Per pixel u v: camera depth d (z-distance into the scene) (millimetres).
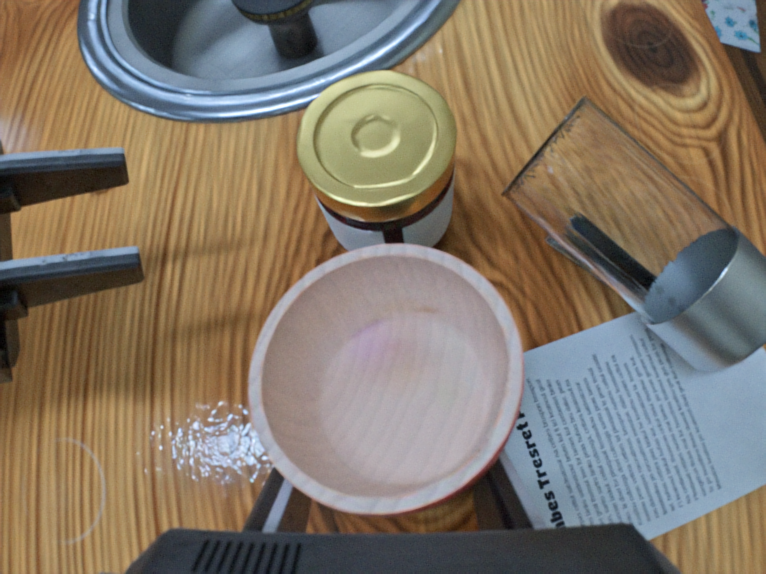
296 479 114
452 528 270
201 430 297
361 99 232
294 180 340
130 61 394
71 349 319
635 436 275
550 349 293
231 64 524
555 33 359
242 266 325
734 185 313
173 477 290
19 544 284
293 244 327
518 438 281
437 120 224
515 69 352
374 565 82
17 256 345
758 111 635
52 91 389
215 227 335
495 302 124
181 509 284
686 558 253
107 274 197
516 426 283
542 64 352
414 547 87
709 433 271
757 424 269
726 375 279
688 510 260
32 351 322
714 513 258
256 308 316
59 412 308
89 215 348
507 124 339
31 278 178
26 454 301
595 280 303
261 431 121
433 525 272
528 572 79
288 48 503
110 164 211
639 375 284
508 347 118
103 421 303
